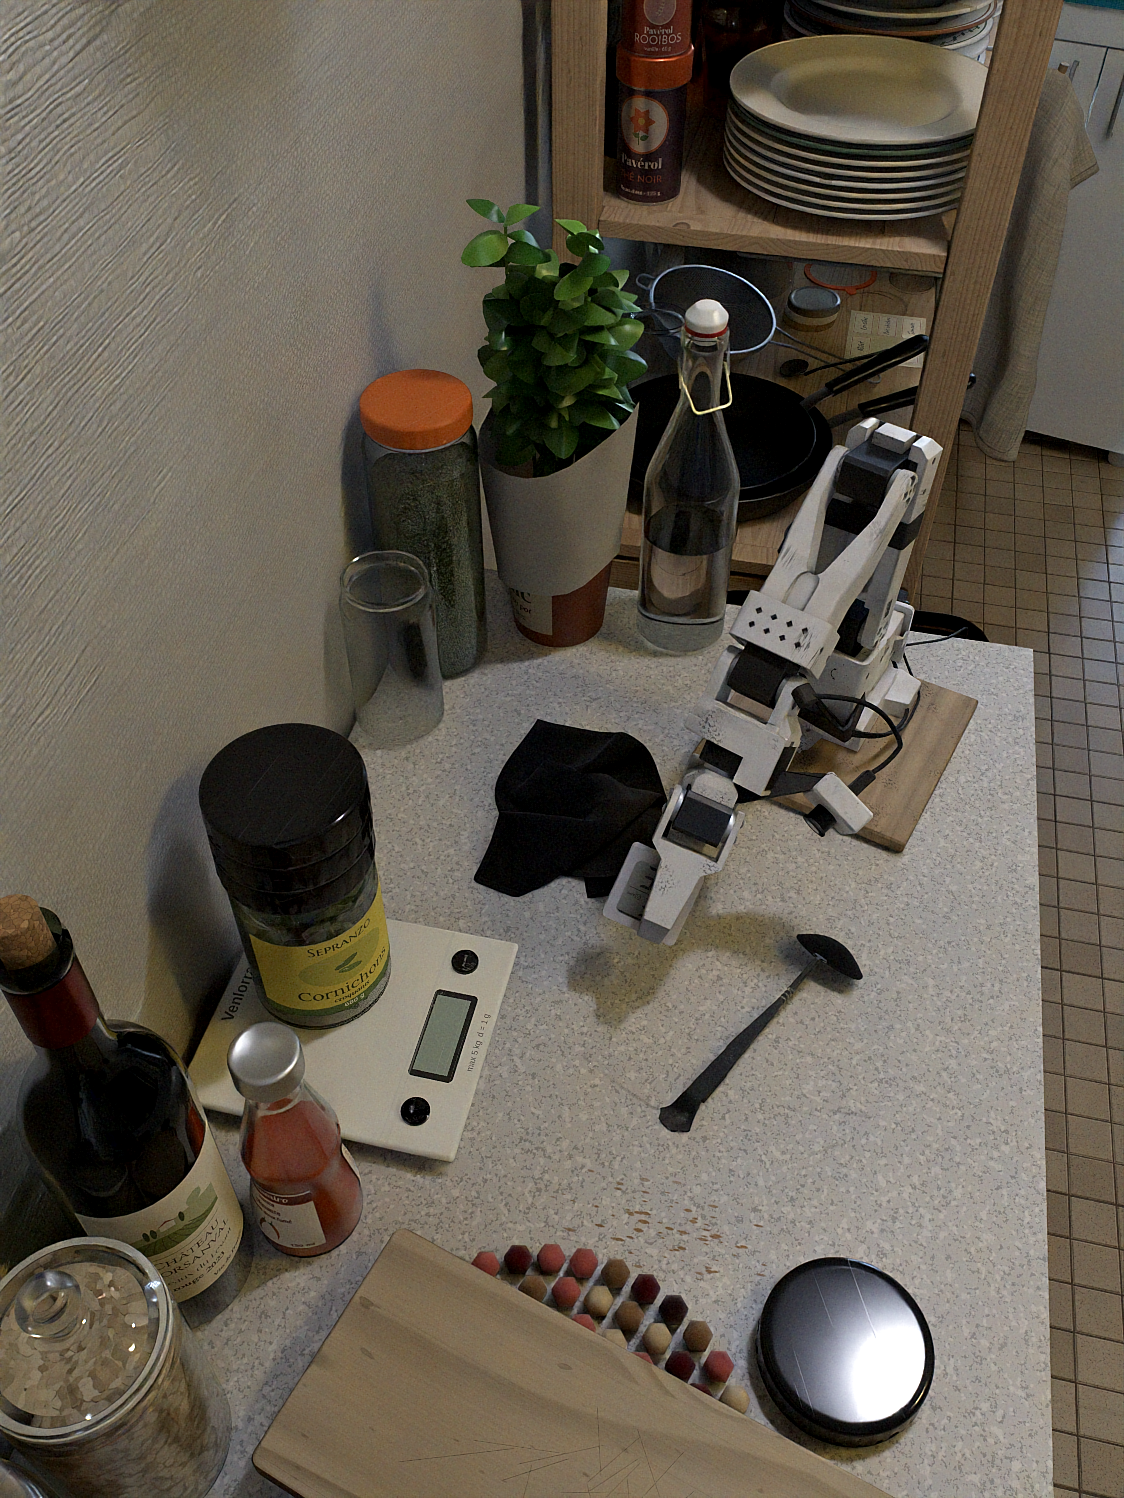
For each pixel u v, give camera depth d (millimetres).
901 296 1931
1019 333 1940
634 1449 624
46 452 554
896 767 948
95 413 587
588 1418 633
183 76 614
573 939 861
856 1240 724
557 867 887
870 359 1652
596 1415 634
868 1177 748
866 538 762
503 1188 744
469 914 874
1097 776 1984
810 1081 790
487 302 864
